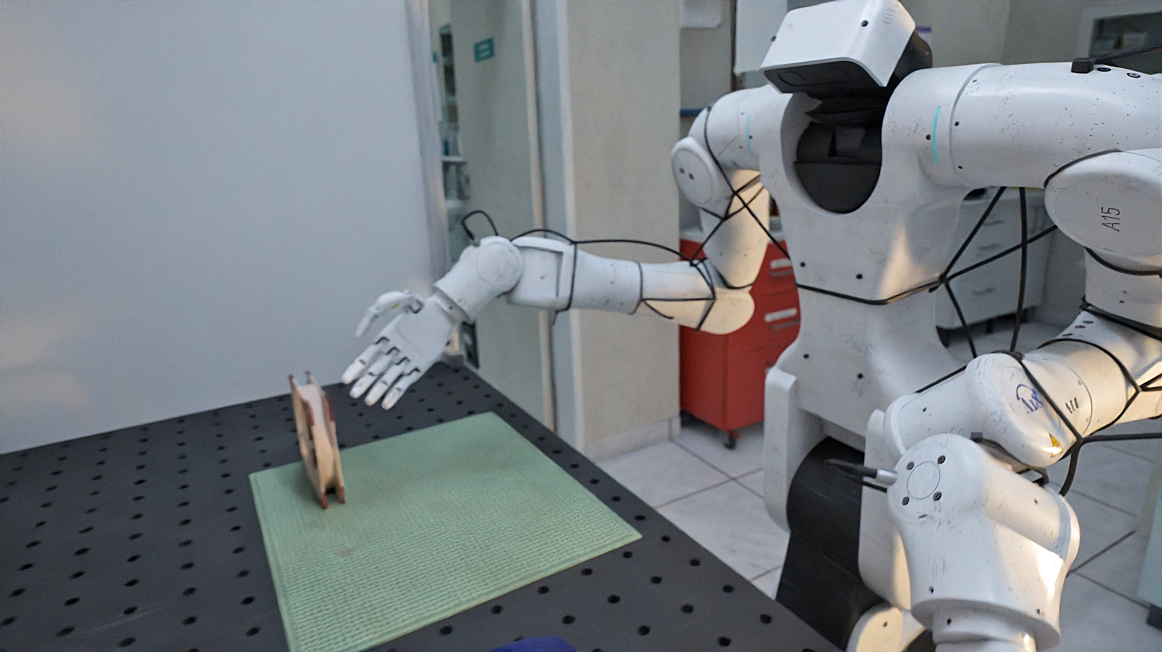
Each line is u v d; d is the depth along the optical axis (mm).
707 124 809
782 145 706
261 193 1133
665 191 2488
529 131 2347
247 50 1079
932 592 411
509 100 2466
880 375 678
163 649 621
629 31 2271
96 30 977
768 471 843
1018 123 499
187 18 1029
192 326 1123
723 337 2511
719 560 717
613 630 624
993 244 3633
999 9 3923
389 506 839
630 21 2265
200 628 646
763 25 2028
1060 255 3932
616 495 850
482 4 2564
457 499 849
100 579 724
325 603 670
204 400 1157
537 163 2386
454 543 759
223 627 646
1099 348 583
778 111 703
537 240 950
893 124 585
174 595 694
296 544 768
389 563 729
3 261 979
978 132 525
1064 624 1699
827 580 786
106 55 989
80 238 1020
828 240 685
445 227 1281
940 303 3664
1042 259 3933
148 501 877
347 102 1172
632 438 2658
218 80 1067
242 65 1080
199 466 965
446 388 1220
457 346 1347
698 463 2561
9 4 924
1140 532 2039
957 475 427
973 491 416
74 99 981
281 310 1190
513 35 2339
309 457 876
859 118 628
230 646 622
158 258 1077
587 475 900
